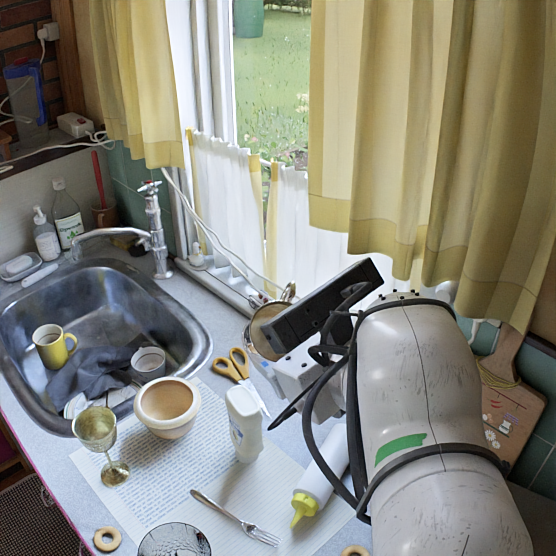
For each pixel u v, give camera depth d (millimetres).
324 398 486
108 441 730
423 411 290
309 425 347
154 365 1220
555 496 717
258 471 834
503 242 532
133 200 1405
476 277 561
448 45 516
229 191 1099
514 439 699
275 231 1025
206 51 1047
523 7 390
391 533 217
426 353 299
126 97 973
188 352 1152
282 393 528
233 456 859
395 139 608
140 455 855
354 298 427
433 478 234
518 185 494
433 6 463
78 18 1244
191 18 1003
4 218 1275
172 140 989
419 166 563
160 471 830
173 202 1218
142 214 1398
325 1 561
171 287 1255
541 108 451
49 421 907
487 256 542
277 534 737
